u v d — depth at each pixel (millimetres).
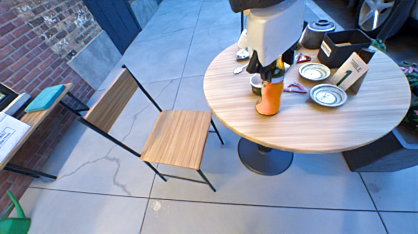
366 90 433
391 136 650
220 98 547
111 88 646
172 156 770
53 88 1540
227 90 564
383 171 877
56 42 1778
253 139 430
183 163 733
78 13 2055
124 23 2952
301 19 246
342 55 464
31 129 1262
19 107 1401
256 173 1053
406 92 401
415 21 1242
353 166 907
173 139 833
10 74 1368
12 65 1382
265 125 440
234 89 559
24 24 1474
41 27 1627
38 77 1587
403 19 1285
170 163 749
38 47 1593
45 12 1665
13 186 1354
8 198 1315
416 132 650
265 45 250
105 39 2478
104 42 2456
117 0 2777
